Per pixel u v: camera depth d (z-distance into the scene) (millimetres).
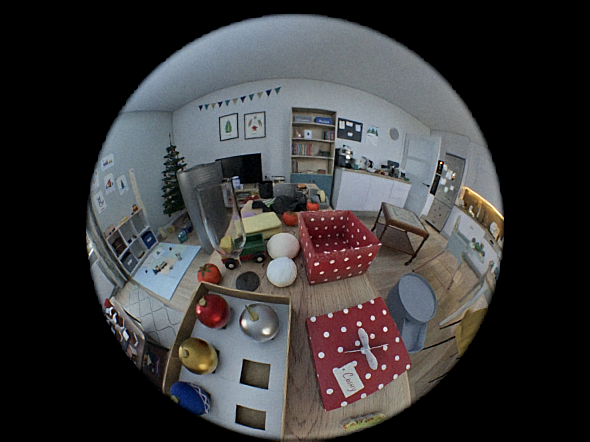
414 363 291
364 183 1893
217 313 129
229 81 1038
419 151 1473
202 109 1360
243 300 188
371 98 1357
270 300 182
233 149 1977
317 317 168
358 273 256
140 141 703
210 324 117
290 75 1154
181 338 90
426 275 1011
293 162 1964
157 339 355
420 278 603
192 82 636
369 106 1476
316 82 1288
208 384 53
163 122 1052
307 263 251
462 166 789
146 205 1240
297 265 295
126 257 717
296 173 2074
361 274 263
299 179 2115
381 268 1235
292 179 2104
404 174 1904
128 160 588
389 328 130
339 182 1947
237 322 153
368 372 79
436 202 1806
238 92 1315
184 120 1378
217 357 92
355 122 1715
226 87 1192
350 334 138
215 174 1036
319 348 125
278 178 2181
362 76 858
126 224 770
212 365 73
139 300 538
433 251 1352
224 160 1891
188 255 1306
